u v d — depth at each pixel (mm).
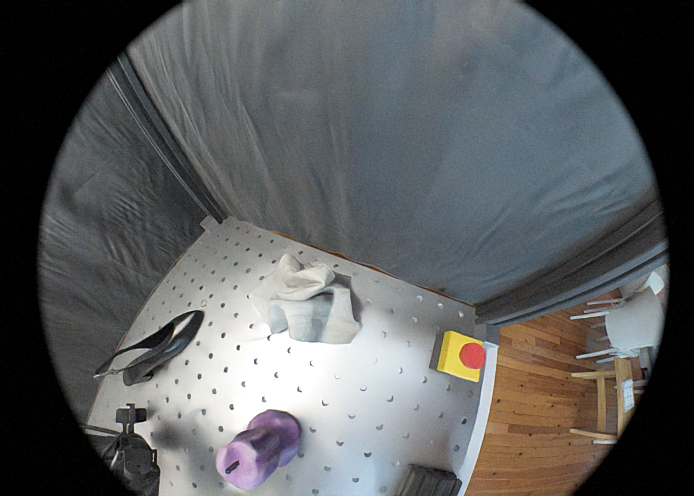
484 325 254
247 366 244
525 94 56
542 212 112
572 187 79
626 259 54
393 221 223
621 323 501
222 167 252
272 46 80
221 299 309
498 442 633
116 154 140
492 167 108
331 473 161
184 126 187
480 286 246
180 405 189
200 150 234
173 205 304
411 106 104
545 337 975
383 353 263
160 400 184
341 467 167
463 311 300
